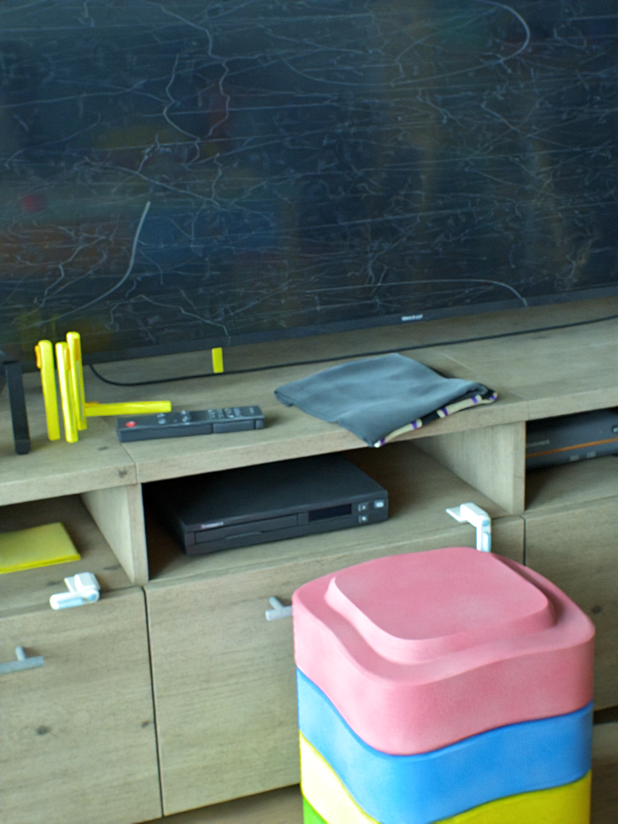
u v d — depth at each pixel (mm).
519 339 1976
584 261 1905
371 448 2026
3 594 1591
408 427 1623
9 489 1491
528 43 1780
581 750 1466
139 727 1639
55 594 1586
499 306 1878
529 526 1759
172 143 1650
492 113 1790
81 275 1657
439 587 1504
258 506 1701
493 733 1405
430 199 1794
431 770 1388
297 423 1647
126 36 1594
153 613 1602
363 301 1802
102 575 1632
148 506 1837
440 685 1360
